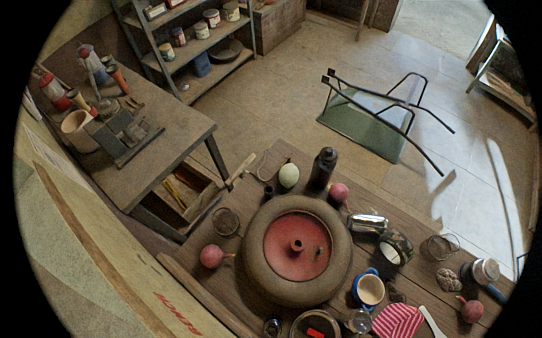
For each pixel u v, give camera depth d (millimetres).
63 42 1321
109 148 882
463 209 1697
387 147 1881
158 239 1007
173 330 342
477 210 1689
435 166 1714
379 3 2714
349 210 788
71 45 1385
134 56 1854
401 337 610
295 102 2278
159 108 1116
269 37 2540
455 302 657
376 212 818
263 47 2552
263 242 701
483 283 613
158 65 1835
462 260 722
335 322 640
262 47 2551
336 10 3133
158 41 1963
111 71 1024
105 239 464
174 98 1149
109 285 310
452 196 1755
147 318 307
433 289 683
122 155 953
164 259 660
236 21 2157
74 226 373
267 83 2422
